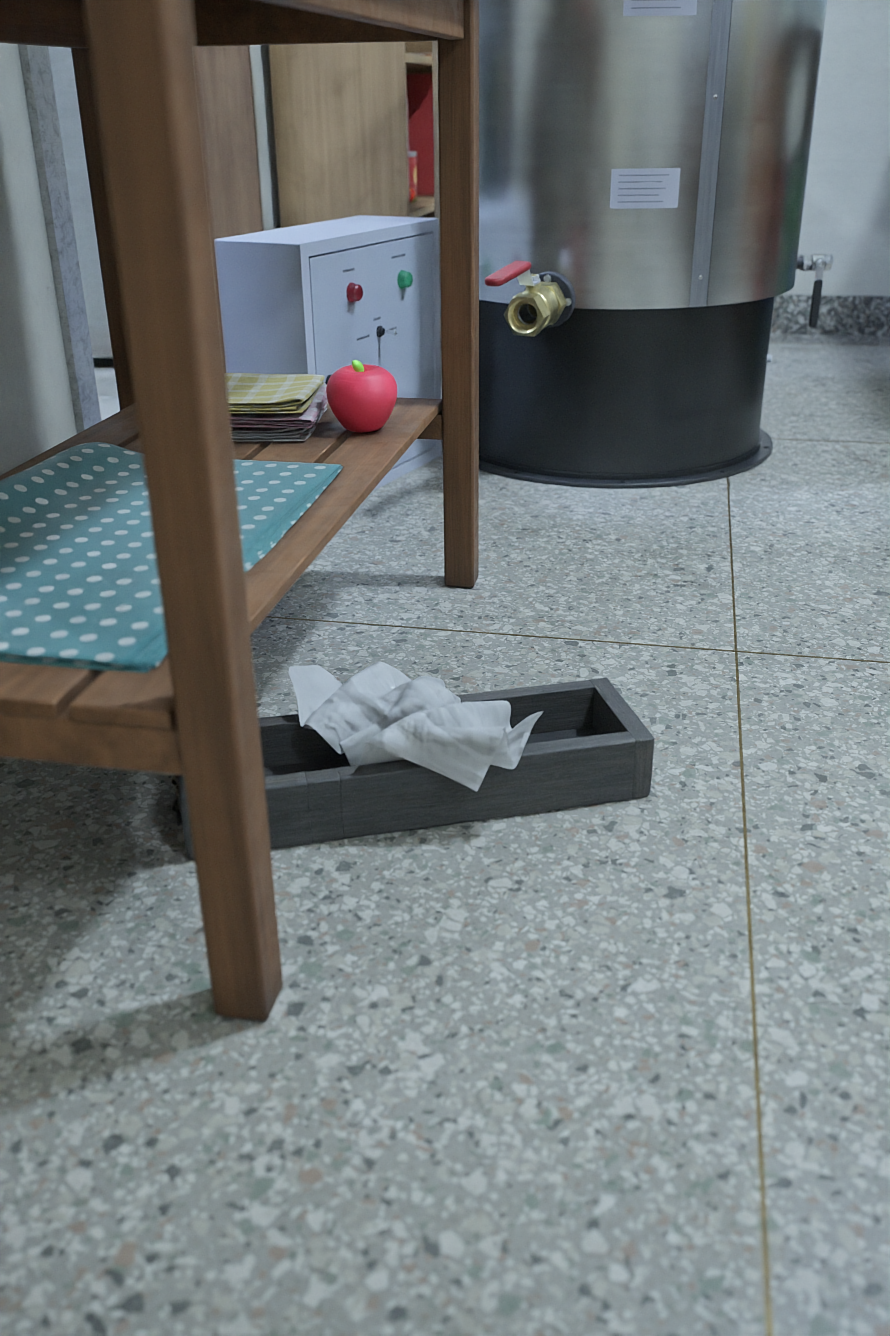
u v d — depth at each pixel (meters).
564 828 1.022
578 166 1.694
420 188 2.826
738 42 1.631
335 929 0.901
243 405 1.261
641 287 1.754
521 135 1.713
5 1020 0.816
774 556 1.614
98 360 2.894
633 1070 0.767
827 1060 0.773
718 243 1.748
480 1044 0.790
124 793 1.082
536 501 1.846
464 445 1.438
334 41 1.279
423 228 1.878
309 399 1.302
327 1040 0.795
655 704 1.227
